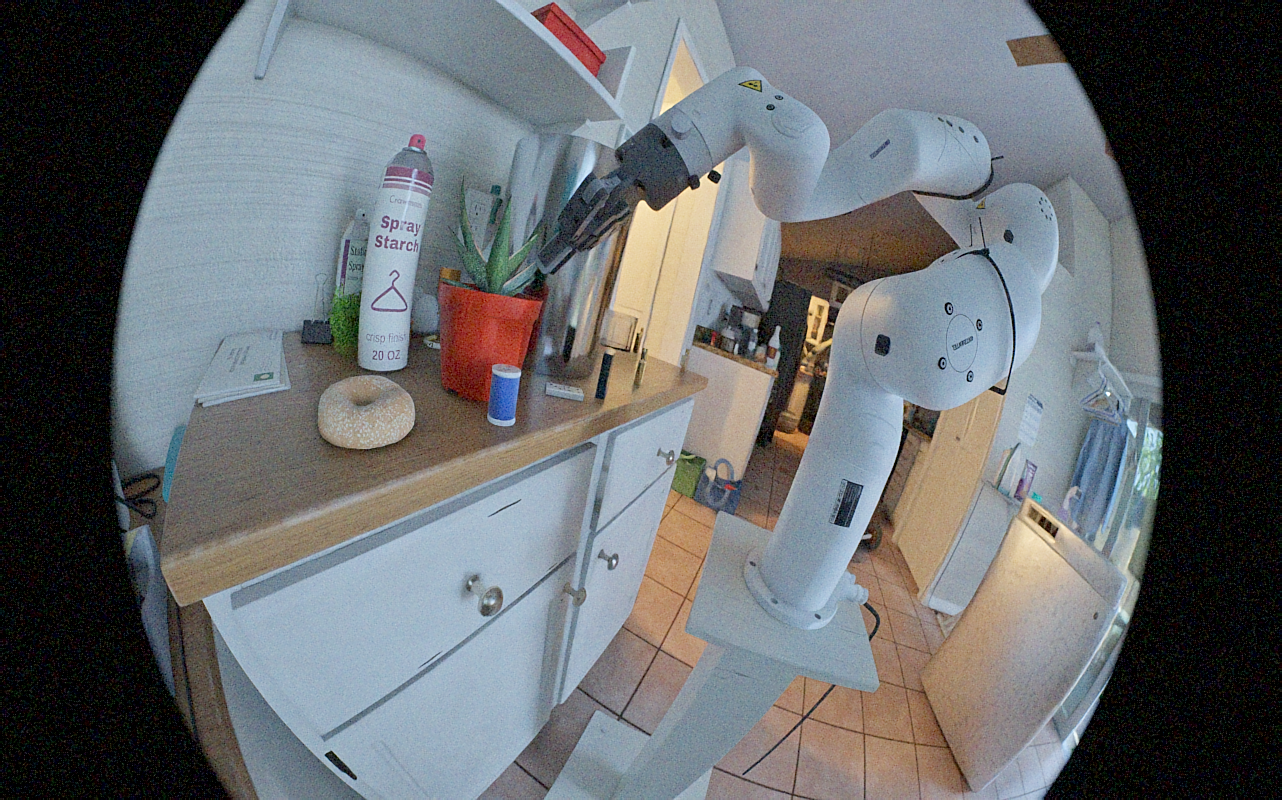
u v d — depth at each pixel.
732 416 2.153
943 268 0.145
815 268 5.325
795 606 0.278
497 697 0.379
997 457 1.163
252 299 0.216
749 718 0.315
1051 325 0.805
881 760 0.584
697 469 2.165
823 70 1.214
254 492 0.087
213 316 0.153
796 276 5.521
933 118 0.161
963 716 0.506
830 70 1.189
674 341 2.054
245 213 0.159
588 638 0.711
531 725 0.547
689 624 0.255
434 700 0.248
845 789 0.522
